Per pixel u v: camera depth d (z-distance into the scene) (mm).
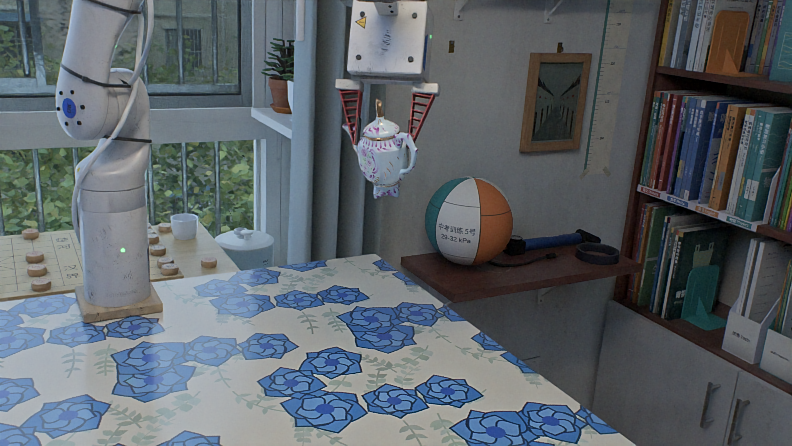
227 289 1196
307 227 1527
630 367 2158
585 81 1930
